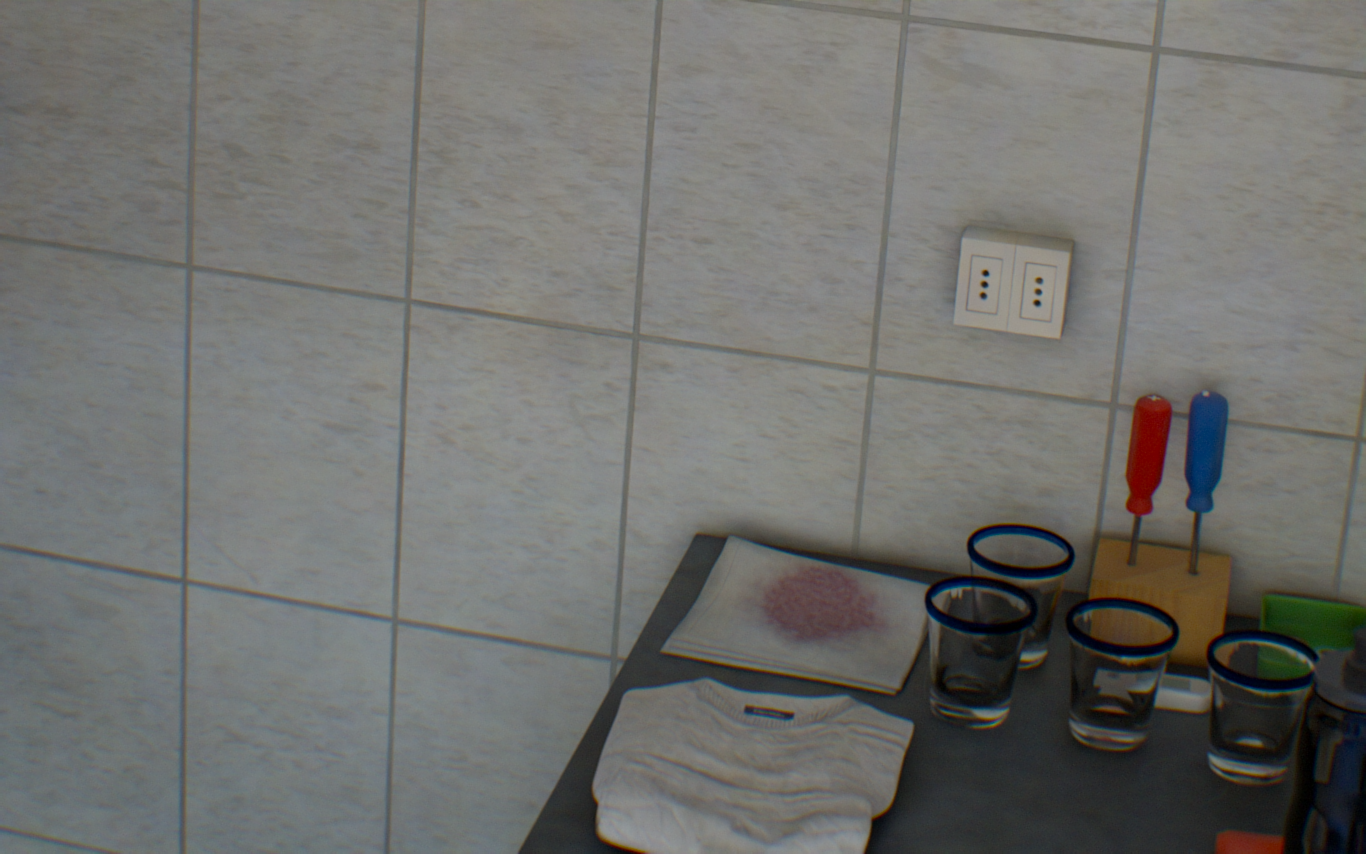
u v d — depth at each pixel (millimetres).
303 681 2514
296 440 2460
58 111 2436
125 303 2465
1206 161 2241
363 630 2490
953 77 2268
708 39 2302
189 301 2452
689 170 2330
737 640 2197
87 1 2407
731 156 2320
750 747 1993
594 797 1921
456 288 2396
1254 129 2228
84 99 2428
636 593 2426
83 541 2528
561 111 2341
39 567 2544
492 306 2393
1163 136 2244
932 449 2342
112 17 2406
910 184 2295
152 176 2431
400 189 2386
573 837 1898
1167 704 2143
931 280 2309
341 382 2438
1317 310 2250
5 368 2505
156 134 2421
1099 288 2282
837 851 1857
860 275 2321
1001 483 2337
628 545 2417
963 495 2346
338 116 2383
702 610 2242
